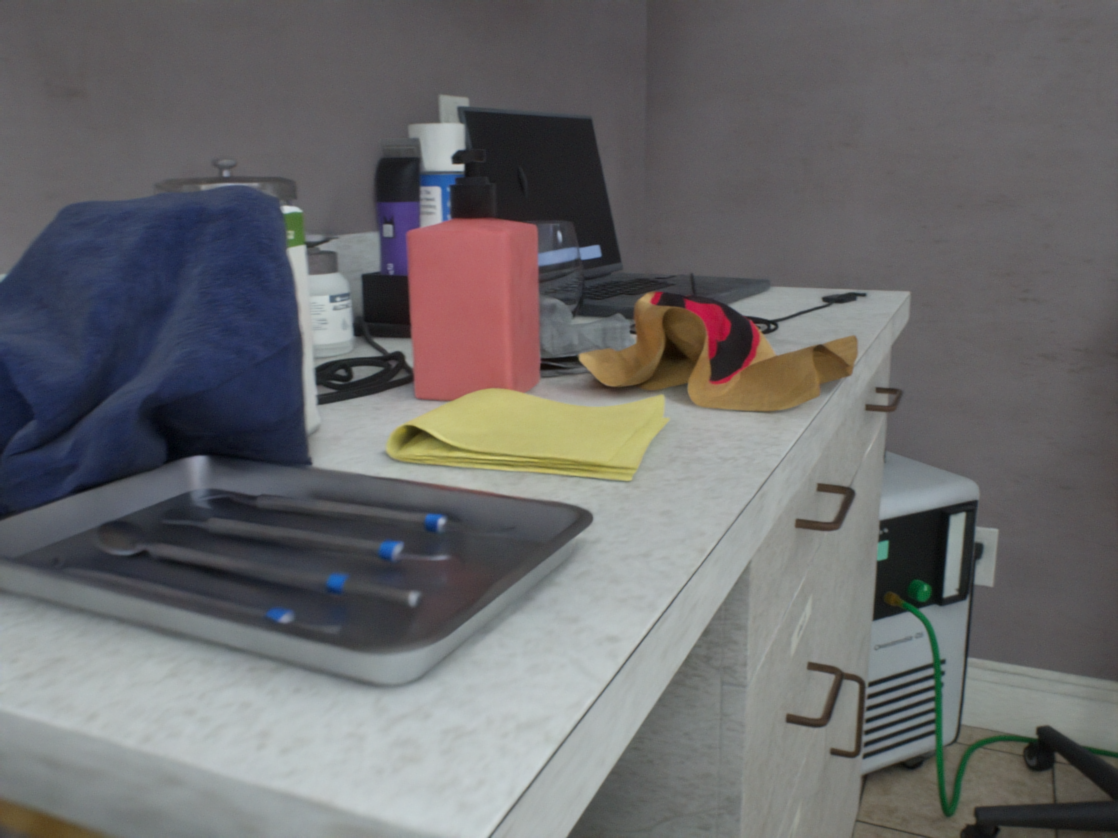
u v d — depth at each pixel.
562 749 0.309
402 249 1.020
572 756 0.317
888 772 1.803
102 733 0.313
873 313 1.152
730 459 0.593
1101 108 1.627
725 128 1.878
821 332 1.028
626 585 0.418
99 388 0.502
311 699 0.331
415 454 0.588
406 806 0.275
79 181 0.773
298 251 0.629
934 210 1.766
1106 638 1.816
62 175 0.758
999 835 1.628
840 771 1.250
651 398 0.676
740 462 0.587
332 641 0.329
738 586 0.650
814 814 1.051
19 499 0.483
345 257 1.065
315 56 1.018
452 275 0.720
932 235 1.776
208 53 0.883
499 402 0.670
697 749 0.689
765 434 0.646
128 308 0.512
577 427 0.628
